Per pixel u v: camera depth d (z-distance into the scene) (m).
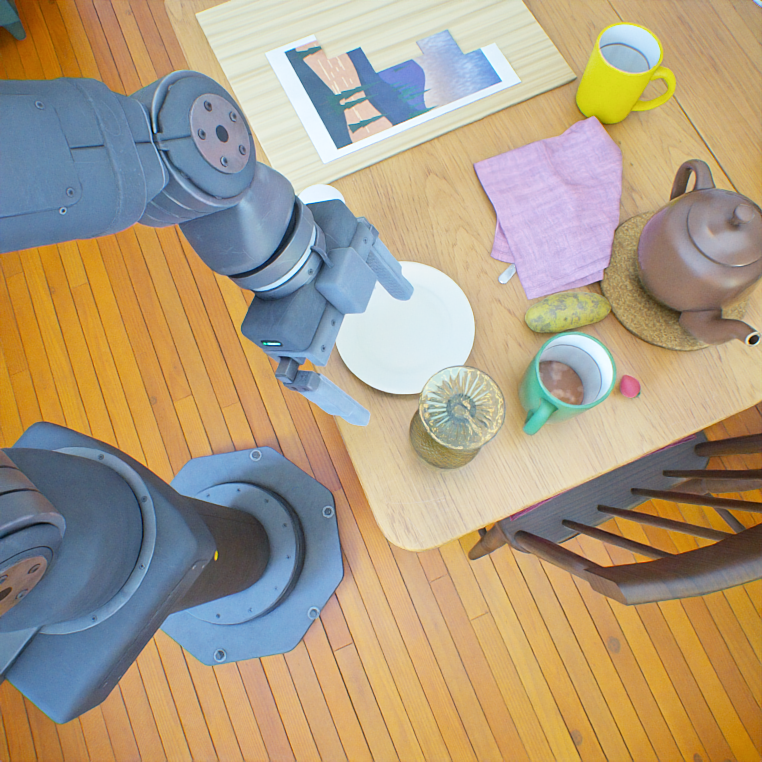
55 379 1.500
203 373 1.505
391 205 0.786
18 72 1.751
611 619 1.353
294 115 0.816
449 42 0.847
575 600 1.364
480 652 1.335
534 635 1.344
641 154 0.808
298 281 0.389
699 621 1.352
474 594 1.367
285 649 1.293
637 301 0.740
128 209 0.285
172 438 1.461
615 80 0.740
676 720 1.297
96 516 0.502
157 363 1.512
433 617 1.354
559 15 0.871
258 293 0.400
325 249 0.405
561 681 1.319
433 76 0.831
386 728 1.294
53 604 0.472
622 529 1.406
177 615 1.310
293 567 1.254
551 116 0.823
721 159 0.806
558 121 0.821
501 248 0.767
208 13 0.863
